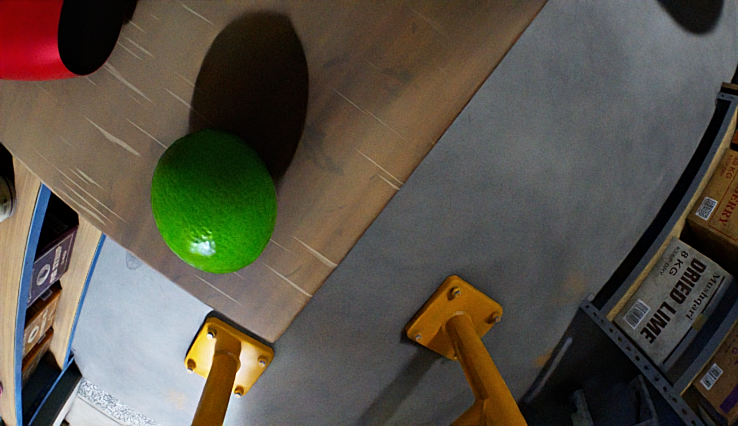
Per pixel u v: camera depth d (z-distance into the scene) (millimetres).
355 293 1019
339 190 127
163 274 133
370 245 973
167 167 89
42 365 949
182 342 1035
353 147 123
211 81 111
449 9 109
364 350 1093
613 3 785
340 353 1089
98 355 1037
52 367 931
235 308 140
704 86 884
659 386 702
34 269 600
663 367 755
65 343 898
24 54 68
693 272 807
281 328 145
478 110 874
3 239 411
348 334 1066
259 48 109
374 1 107
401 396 1180
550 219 997
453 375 1168
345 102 117
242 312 141
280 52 110
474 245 1001
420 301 1048
